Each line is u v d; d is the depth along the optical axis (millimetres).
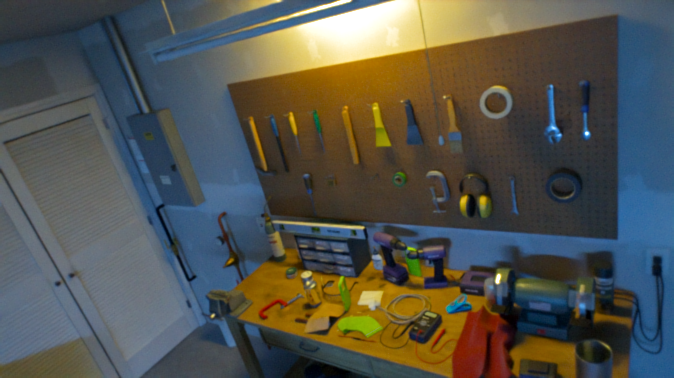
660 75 1321
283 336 2069
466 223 1897
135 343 3253
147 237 3312
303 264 2386
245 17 1294
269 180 2460
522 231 1772
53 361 2804
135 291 3248
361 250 2231
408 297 1964
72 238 2872
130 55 2667
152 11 2388
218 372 3141
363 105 1906
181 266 3381
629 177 1494
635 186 1497
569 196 1549
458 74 1624
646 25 1285
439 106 1721
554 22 1408
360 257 2225
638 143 1434
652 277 1603
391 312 1884
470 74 1600
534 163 1622
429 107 1745
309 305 2090
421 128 1806
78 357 2926
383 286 2085
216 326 3662
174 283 3505
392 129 1883
